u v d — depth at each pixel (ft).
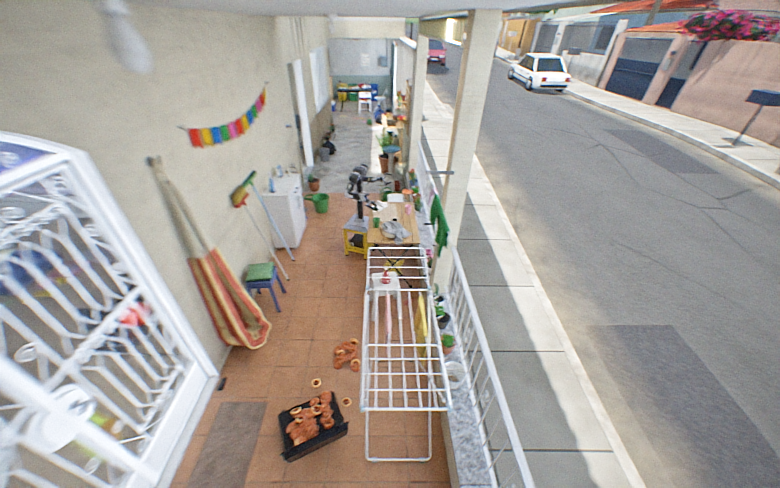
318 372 9.130
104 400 5.537
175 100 6.984
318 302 11.419
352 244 13.427
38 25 4.195
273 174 13.652
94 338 5.330
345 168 21.791
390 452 7.436
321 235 14.973
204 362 8.564
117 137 5.447
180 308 7.221
